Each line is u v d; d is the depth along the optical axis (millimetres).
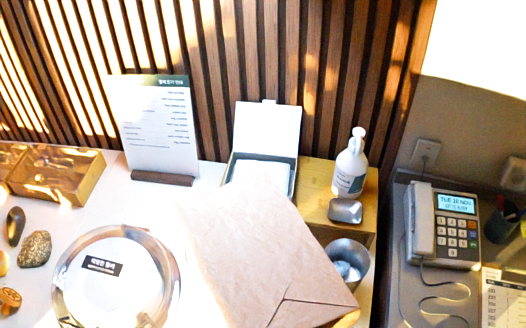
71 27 781
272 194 547
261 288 463
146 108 902
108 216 986
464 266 777
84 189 993
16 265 908
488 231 822
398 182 946
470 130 762
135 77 843
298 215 524
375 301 926
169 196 1013
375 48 680
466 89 683
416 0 580
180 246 922
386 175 952
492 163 814
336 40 691
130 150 1010
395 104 793
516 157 769
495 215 784
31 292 860
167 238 937
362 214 837
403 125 810
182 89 846
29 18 765
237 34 744
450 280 782
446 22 581
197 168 1010
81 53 845
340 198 849
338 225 824
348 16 654
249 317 442
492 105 688
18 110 1071
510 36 545
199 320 812
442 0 547
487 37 570
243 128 884
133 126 949
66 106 1016
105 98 981
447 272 794
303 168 923
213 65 812
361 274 792
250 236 507
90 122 1071
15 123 1139
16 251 934
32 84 978
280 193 548
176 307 827
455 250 786
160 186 1035
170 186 1033
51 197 1004
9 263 899
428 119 779
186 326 805
